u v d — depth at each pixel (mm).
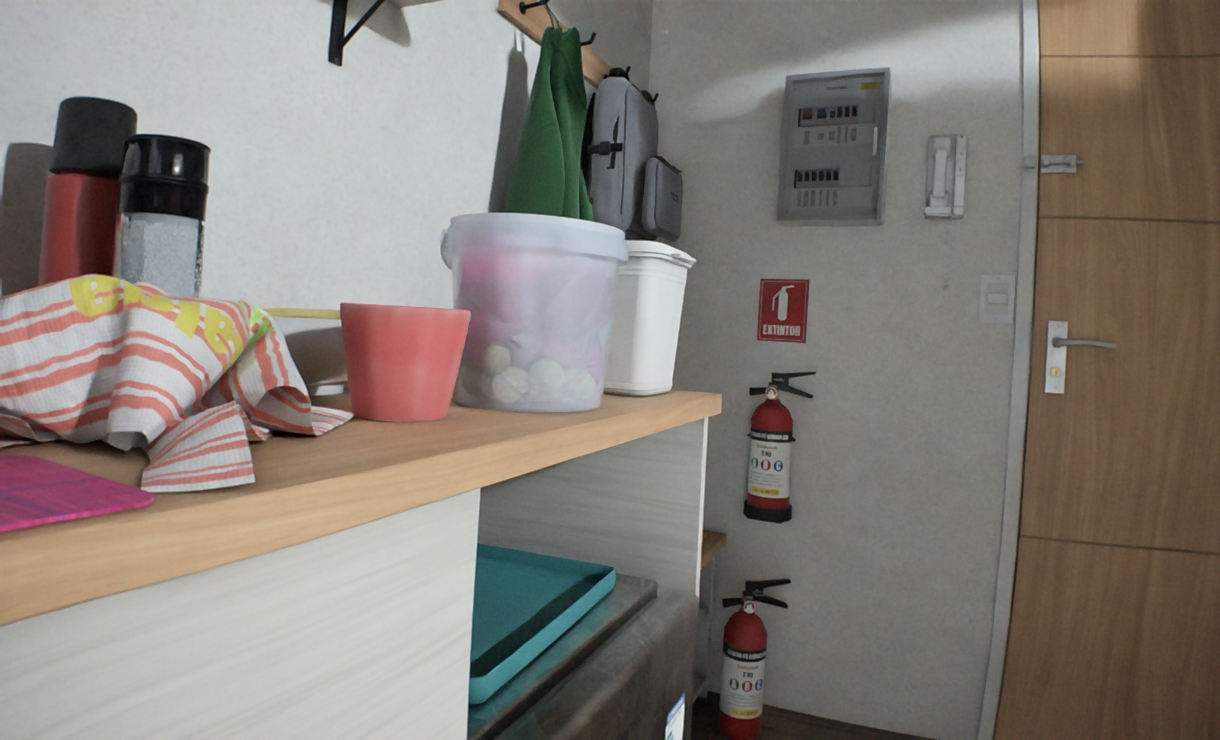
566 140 1363
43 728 259
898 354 1832
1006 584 1713
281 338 491
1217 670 1533
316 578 392
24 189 649
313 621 391
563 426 616
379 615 440
